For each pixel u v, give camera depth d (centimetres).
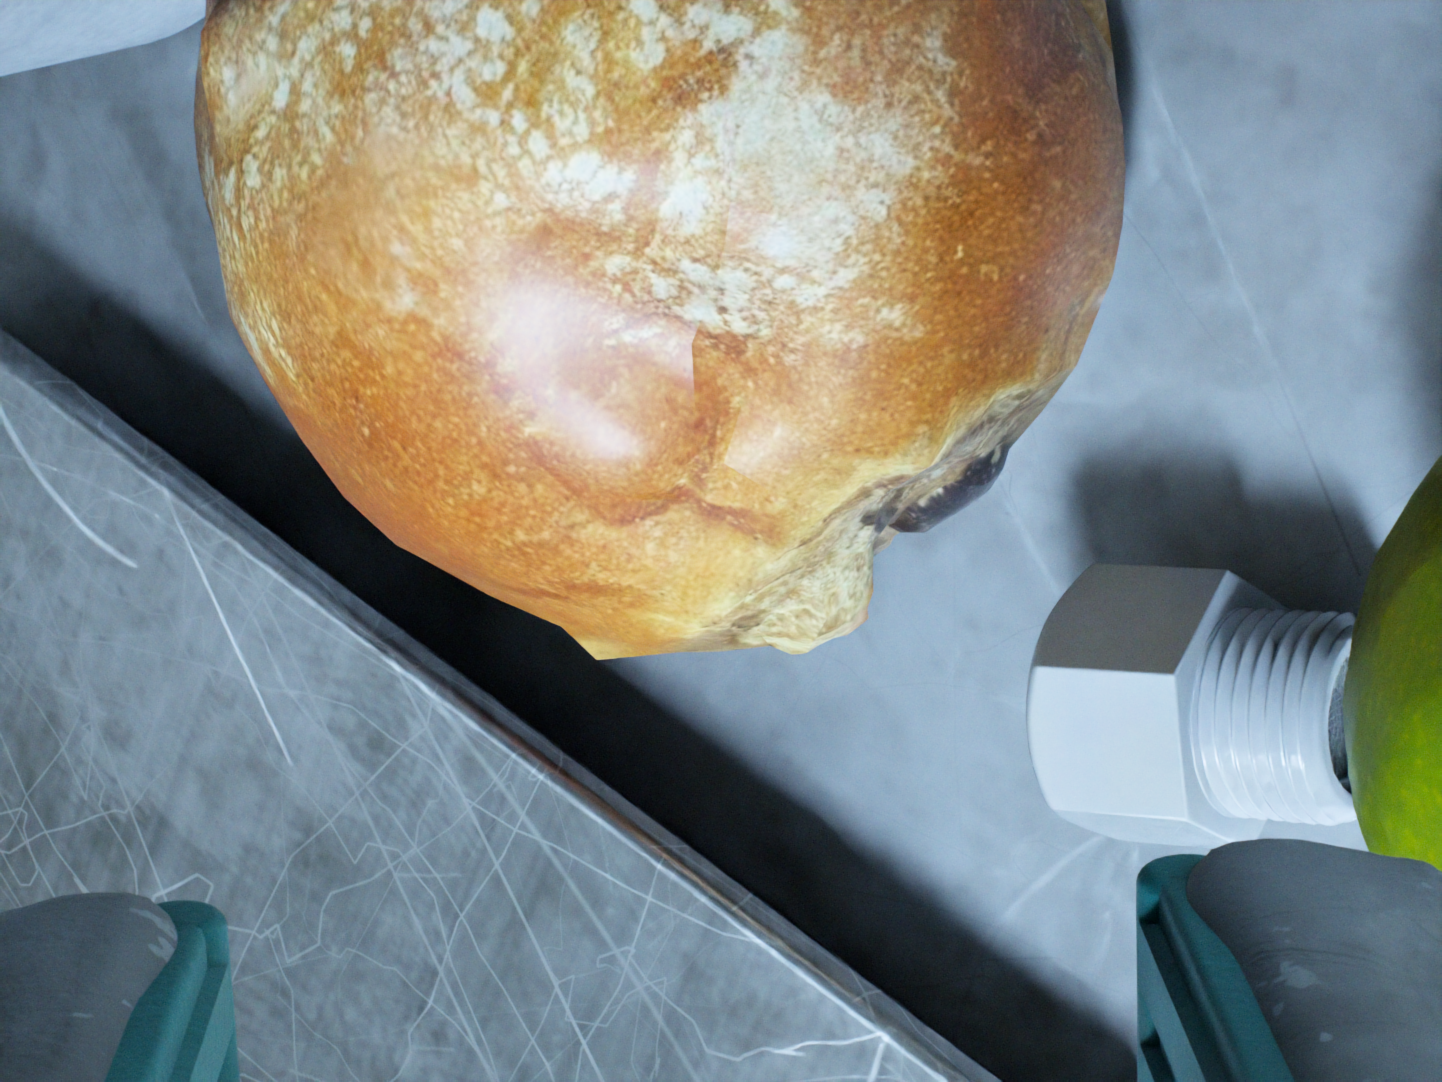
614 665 43.2
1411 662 31.0
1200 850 39.3
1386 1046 13.8
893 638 40.9
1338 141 36.4
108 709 45.5
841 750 41.7
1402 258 36.3
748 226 34.3
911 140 34.4
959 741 40.7
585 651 43.4
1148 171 37.7
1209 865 15.5
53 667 45.9
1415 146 36.0
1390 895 15.1
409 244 35.1
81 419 44.6
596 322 35.4
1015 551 39.7
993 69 34.8
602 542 36.6
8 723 46.6
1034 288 35.8
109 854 46.2
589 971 42.2
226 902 45.2
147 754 45.3
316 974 44.6
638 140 34.1
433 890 43.2
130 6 42.2
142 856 45.8
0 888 47.5
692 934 41.2
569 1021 42.5
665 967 41.5
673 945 41.4
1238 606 37.0
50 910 15.4
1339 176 36.5
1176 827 36.8
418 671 42.6
